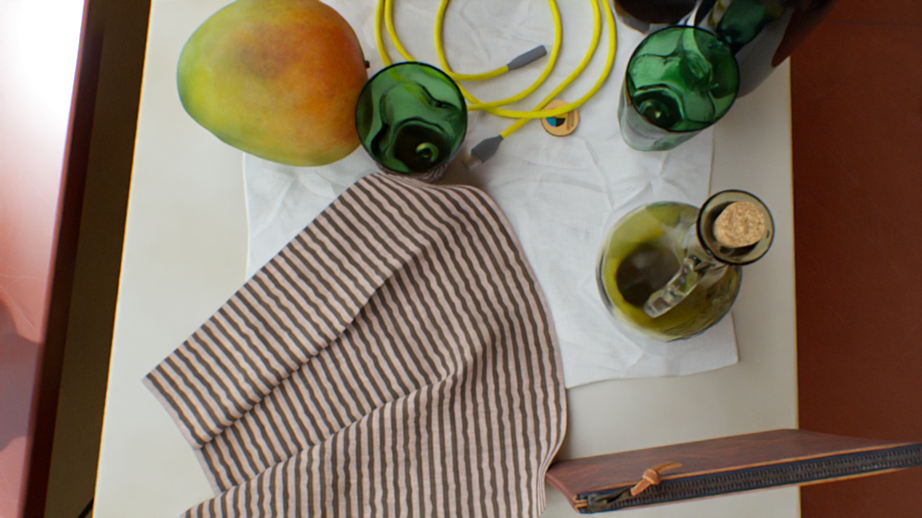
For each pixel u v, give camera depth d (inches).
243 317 24.81
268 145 22.63
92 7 27.74
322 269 25.12
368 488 24.06
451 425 24.43
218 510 23.66
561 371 24.63
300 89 21.60
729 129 26.11
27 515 24.97
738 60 22.96
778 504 24.21
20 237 26.09
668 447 23.26
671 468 18.81
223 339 24.78
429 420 24.31
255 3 22.25
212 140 25.87
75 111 26.93
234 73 21.64
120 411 24.45
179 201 25.53
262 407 24.47
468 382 24.22
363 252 25.23
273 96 21.62
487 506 24.06
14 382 25.33
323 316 24.79
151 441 24.32
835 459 17.76
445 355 24.62
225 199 25.56
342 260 25.15
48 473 26.16
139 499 24.04
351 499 23.98
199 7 26.61
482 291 25.08
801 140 58.99
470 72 26.27
